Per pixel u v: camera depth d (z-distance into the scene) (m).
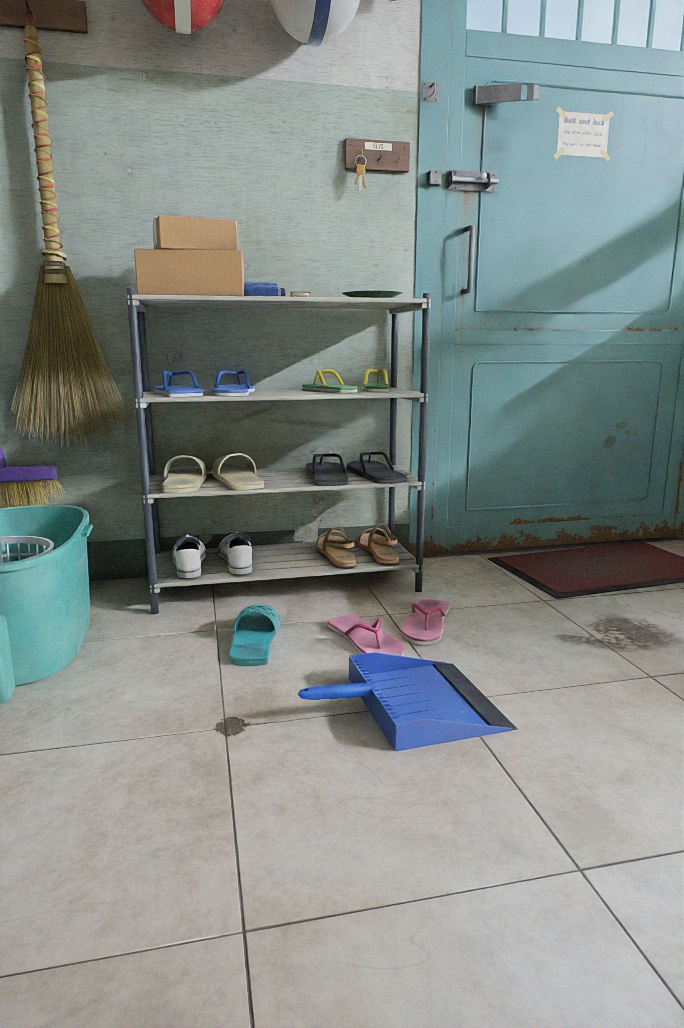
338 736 1.055
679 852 0.811
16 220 1.536
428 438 1.877
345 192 1.676
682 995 0.630
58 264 1.531
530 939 0.690
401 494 1.904
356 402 1.812
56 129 1.510
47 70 1.480
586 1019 0.608
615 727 1.077
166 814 0.879
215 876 0.775
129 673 1.263
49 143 1.482
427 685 1.206
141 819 0.869
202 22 1.409
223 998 0.629
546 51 1.700
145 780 0.948
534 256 1.825
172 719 1.105
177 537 1.795
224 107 1.572
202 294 1.420
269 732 1.066
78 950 0.680
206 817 0.873
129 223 1.588
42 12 1.440
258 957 0.671
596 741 1.039
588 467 2.019
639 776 0.953
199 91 1.553
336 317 1.745
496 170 1.747
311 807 0.891
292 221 1.665
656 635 1.421
